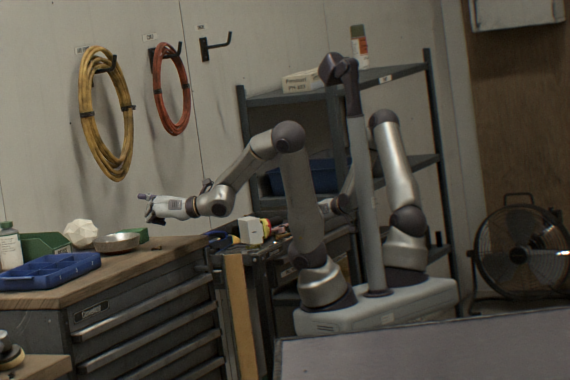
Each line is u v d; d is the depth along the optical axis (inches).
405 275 175.35
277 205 231.31
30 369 144.40
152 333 164.70
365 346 113.29
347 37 266.73
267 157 164.29
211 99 225.79
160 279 168.72
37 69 190.38
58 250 174.42
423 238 177.99
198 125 222.14
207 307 174.64
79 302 155.64
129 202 205.68
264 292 193.29
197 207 169.05
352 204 190.78
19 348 146.02
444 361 105.89
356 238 219.66
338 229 212.23
